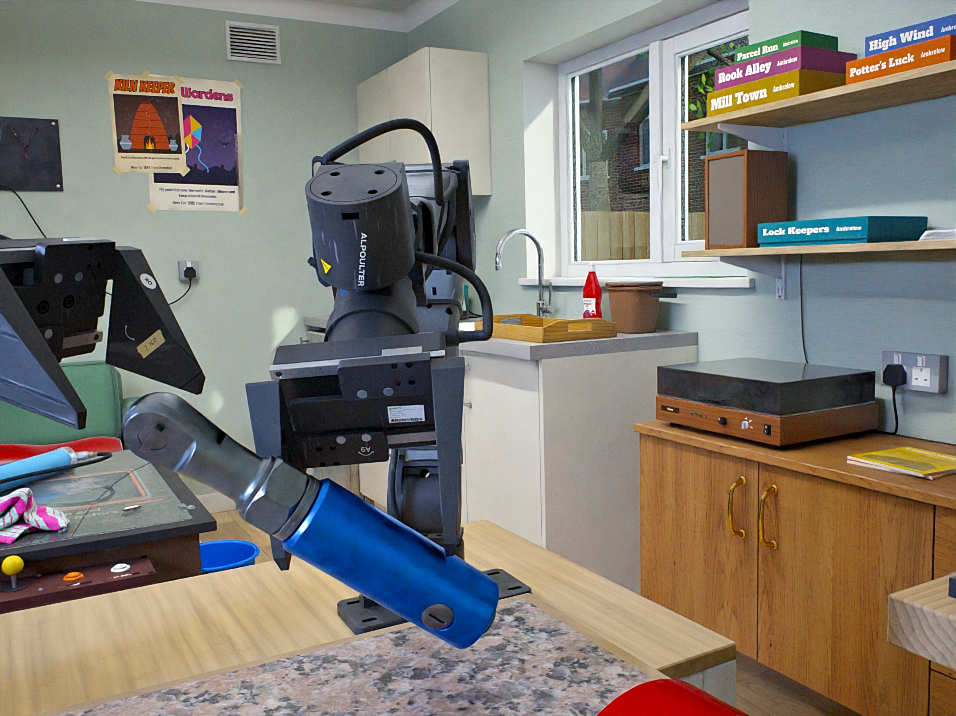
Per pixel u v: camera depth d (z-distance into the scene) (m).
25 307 0.475
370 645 0.525
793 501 1.841
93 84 3.648
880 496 1.652
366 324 0.517
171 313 0.527
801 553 1.832
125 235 3.757
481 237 3.807
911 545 1.601
